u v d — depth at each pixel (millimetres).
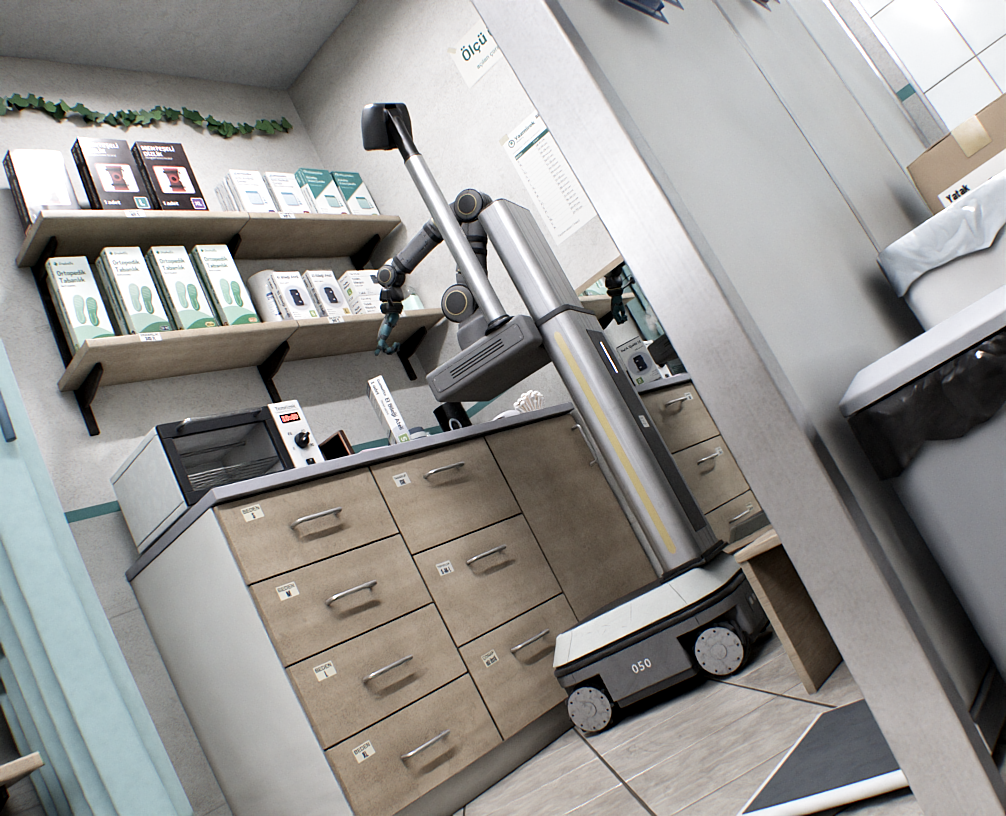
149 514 2058
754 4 1467
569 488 2729
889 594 625
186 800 1625
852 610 643
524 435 2705
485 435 2582
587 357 2144
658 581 2226
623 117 713
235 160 3162
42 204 2339
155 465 2009
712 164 843
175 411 2485
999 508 631
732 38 1198
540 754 2165
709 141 874
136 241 2513
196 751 2044
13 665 1615
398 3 3160
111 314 2483
